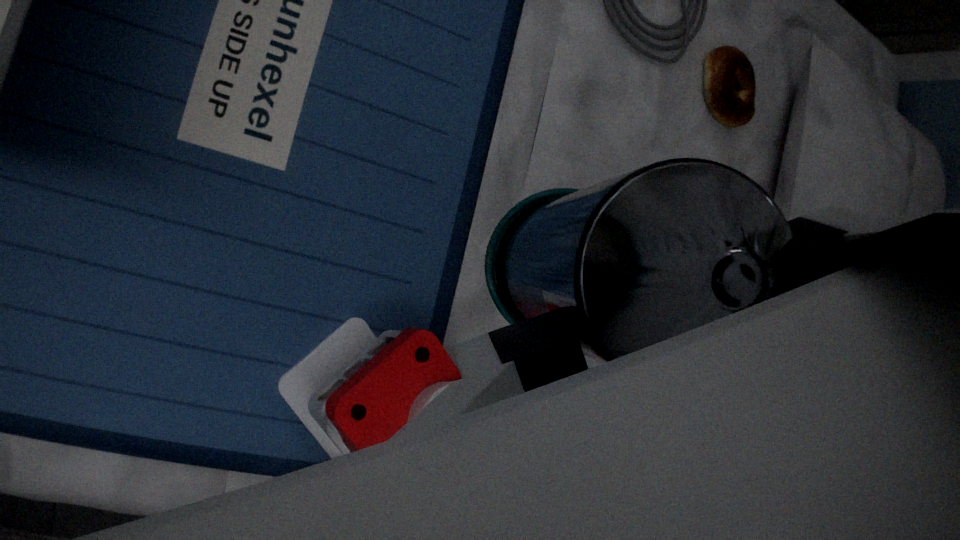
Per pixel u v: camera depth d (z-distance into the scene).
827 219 0.108
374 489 0.056
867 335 0.052
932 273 0.057
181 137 0.665
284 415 0.736
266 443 0.728
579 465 0.050
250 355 0.715
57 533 1.226
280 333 0.729
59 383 0.623
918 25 1.457
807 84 1.025
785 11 1.102
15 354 0.601
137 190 0.649
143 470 0.669
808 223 0.110
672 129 0.982
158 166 0.657
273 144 0.711
